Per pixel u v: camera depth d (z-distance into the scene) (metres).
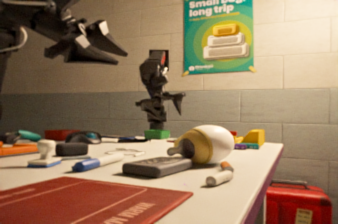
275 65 1.588
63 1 0.426
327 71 1.487
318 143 1.489
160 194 0.277
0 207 0.227
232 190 0.315
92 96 2.063
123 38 1.982
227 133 0.494
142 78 0.939
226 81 1.690
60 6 0.434
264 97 1.603
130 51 1.955
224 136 0.481
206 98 1.733
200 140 0.465
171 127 1.814
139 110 1.908
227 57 1.690
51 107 2.209
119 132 1.962
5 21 0.643
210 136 0.470
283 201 1.303
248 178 0.383
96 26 0.499
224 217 0.227
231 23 1.690
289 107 1.550
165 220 0.218
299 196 1.285
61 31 0.466
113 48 0.515
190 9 1.794
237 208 0.251
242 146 0.742
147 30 1.911
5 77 2.423
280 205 1.305
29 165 0.426
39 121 2.251
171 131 1.812
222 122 1.689
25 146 0.575
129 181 0.349
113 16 2.022
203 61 1.746
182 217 0.225
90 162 0.413
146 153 0.631
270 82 1.594
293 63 1.552
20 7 0.453
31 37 2.324
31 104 2.293
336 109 1.464
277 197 1.312
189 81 1.780
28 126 2.295
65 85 2.165
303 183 1.455
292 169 1.532
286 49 1.569
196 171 0.426
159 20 1.879
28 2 0.433
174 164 0.401
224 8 1.710
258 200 0.312
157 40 1.879
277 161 0.643
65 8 0.451
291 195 1.296
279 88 1.574
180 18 1.822
